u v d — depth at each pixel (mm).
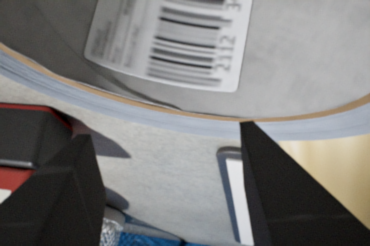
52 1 152
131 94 157
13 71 154
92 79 155
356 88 134
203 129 167
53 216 66
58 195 68
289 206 62
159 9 165
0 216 65
